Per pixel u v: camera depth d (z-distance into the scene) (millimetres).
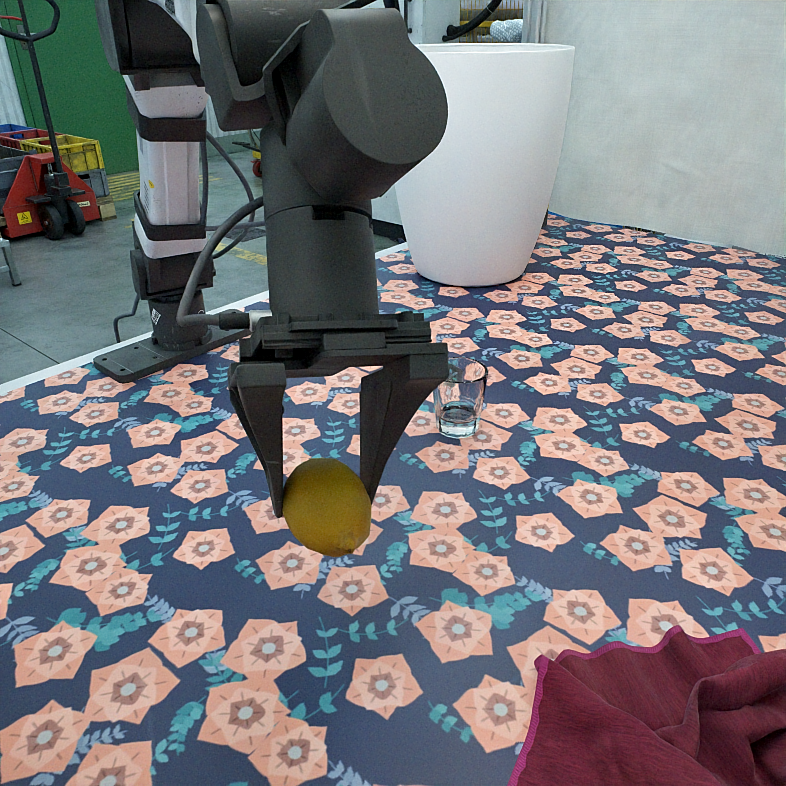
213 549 517
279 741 381
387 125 281
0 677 420
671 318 890
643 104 1165
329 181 306
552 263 1086
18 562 508
